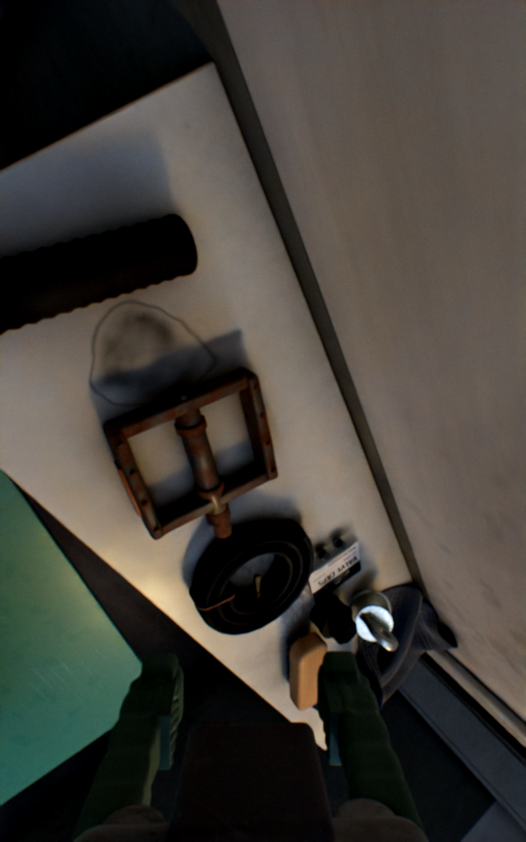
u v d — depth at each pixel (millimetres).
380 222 217
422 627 597
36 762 562
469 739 1365
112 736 166
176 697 196
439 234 193
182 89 233
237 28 210
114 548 320
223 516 337
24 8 399
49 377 254
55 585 481
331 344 339
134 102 225
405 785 144
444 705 1449
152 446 305
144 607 1650
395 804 135
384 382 313
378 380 318
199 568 360
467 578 421
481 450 271
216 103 244
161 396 295
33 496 276
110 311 258
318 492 411
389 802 136
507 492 277
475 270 190
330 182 227
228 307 295
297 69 197
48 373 253
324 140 212
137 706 185
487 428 253
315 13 173
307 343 340
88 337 257
